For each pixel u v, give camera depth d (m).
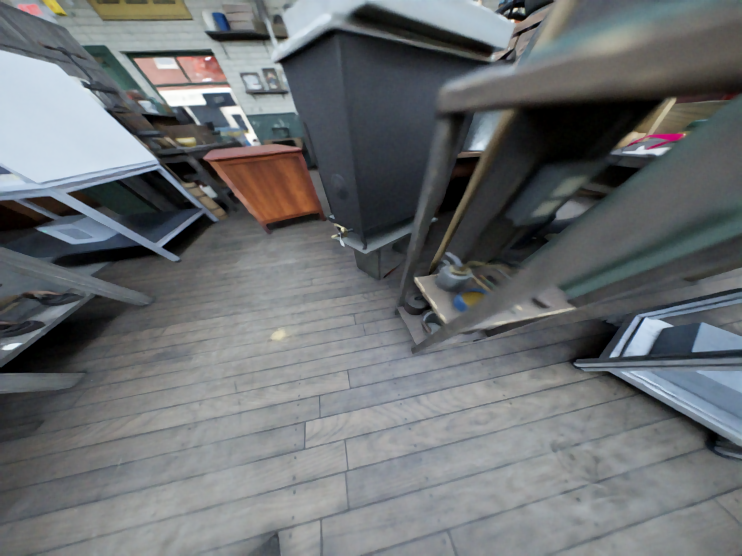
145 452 0.558
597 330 0.787
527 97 0.122
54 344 0.881
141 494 0.492
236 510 0.463
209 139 2.232
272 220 1.593
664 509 0.430
